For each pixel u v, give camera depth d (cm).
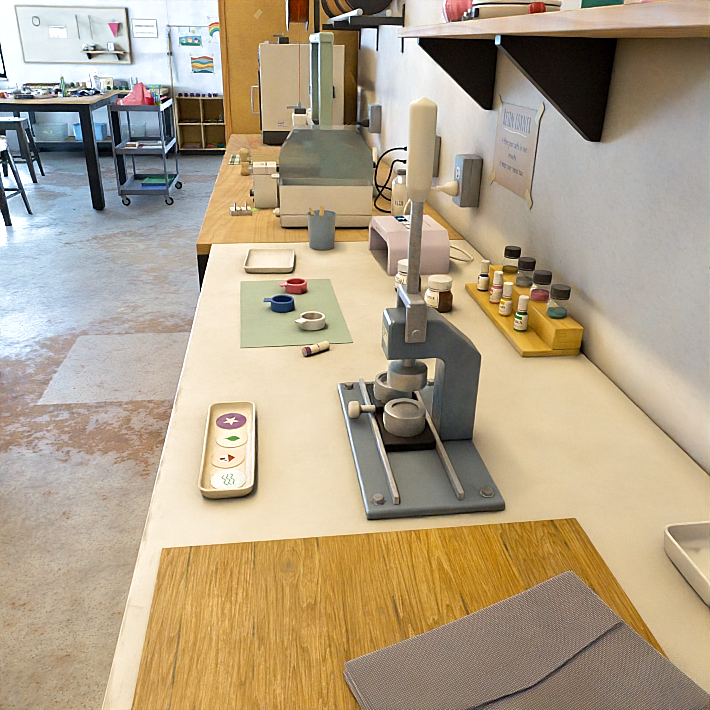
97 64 836.5
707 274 79.2
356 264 152.9
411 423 80.8
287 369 103.0
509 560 65.2
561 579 59.7
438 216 197.6
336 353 108.7
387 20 238.8
